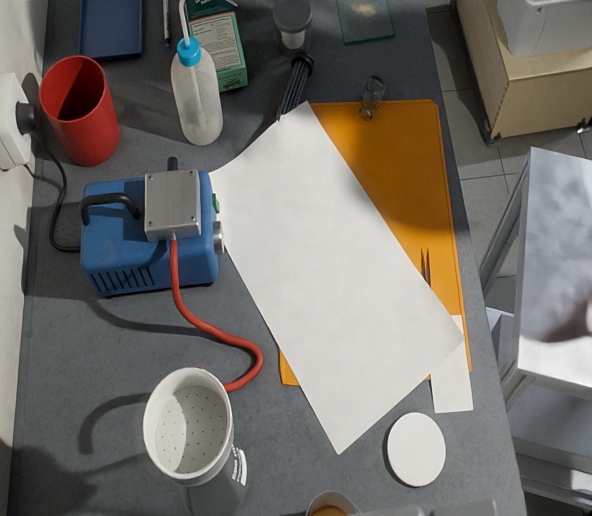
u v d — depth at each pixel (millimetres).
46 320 1015
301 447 943
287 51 1215
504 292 2024
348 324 1011
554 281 1202
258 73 1196
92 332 1008
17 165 1044
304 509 911
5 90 927
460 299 1028
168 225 923
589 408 1632
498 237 1509
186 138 1142
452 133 2244
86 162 1107
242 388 976
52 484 923
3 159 957
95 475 928
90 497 917
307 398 968
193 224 925
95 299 1028
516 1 1910
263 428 953
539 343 1157
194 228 930
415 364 985
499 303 2010
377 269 1046
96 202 917
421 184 1106
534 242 1232
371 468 933
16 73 1070
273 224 1076
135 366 988
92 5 1252
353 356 992
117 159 1125
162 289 1035
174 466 731
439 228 1075
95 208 968
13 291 991
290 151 1121
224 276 1044
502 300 2014
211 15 1192
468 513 353
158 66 1201
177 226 924
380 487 923
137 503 914
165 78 1191
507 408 1293
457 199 1098
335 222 1077
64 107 1118
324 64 1204
